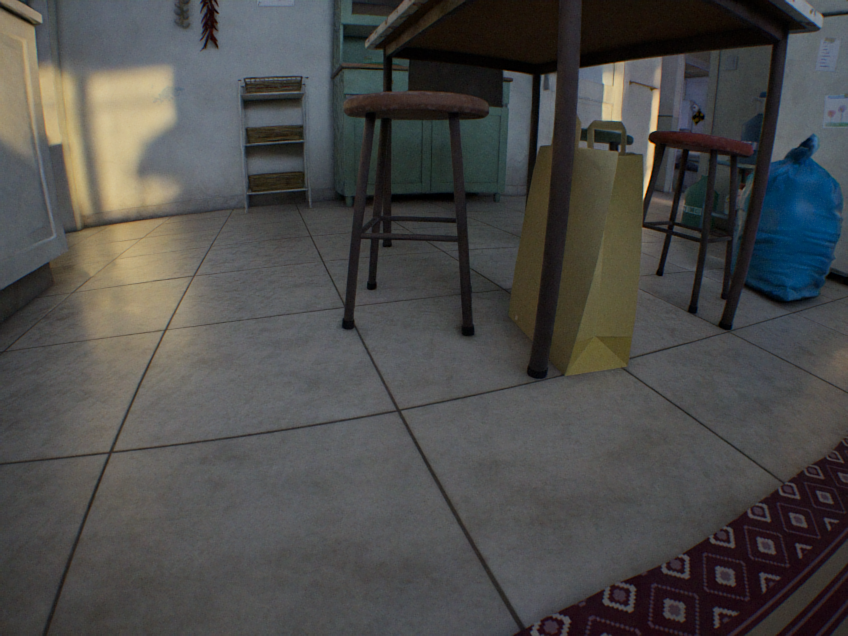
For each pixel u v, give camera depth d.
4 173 0.792
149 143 2.203
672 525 0.387
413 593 0.332
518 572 0.351
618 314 0.689
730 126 2.198
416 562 0.365
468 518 0.417
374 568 0.357
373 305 0.979
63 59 1.794
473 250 1.490
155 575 0.318
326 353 0.758
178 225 2.074
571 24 0.465
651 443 0.520
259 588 0.324
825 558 0.302
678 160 6.744
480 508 0.430
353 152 2.318
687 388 0.647
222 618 0.291
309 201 2.467
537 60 1.338
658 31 0.825
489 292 1.077
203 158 2.371
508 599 0.325
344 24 2.104
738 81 2.058
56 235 1.074
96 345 0.749
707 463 0.472
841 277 1.473
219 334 0.819
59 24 1.703
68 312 0.915
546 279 0.620
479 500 0.441
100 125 2.039
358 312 0.939
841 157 1.224
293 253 1.431
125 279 1.176
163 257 1.423
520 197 3.169
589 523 0.402
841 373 0.670
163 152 2.259
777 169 1.051
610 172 0.577
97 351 0.725
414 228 1.848
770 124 0.683
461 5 0.732
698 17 0.683
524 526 0.405
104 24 1.810
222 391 0.627
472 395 0.642
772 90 0.657
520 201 2.922
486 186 2.691
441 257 1.389
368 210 2.338
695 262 1.505
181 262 1.348
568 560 0.360
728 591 0.294
